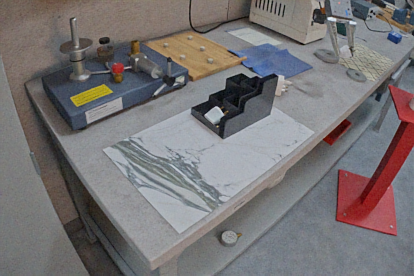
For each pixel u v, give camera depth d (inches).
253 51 43.94
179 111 31.13
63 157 41.48
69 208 53.19
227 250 47.31
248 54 42.85
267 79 28.71
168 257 20.00
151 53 36.01
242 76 32.49
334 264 54.75
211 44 43.23
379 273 52.14
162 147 26.74
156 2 43.31
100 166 24.57
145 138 27.51
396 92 53.27
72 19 26.33
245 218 52.45
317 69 41.60
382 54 51.54
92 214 50.63
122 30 42.11
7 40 30.46
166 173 24.43
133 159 25.37
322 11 36.19
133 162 25.10
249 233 50.04
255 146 27.61
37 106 30.68
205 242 48.30
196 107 30.56
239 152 26.87
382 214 64.12
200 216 21.44
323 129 30.48
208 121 28.69
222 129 28.19
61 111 27.91
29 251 26.11
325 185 71.95
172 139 27.64
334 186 71.77
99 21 38.62
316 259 55.87
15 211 22.73
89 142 26.71
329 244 58.63
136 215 21.19
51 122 28.56
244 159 26.23
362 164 78.53
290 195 56.95
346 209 65.48
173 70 32.88
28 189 22.81
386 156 58.86
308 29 46.10
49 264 29.25
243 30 50.93
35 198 23.81
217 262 45.51
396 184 72.74
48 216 25.94
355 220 62.93
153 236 19.97
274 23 50.49
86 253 54.08
